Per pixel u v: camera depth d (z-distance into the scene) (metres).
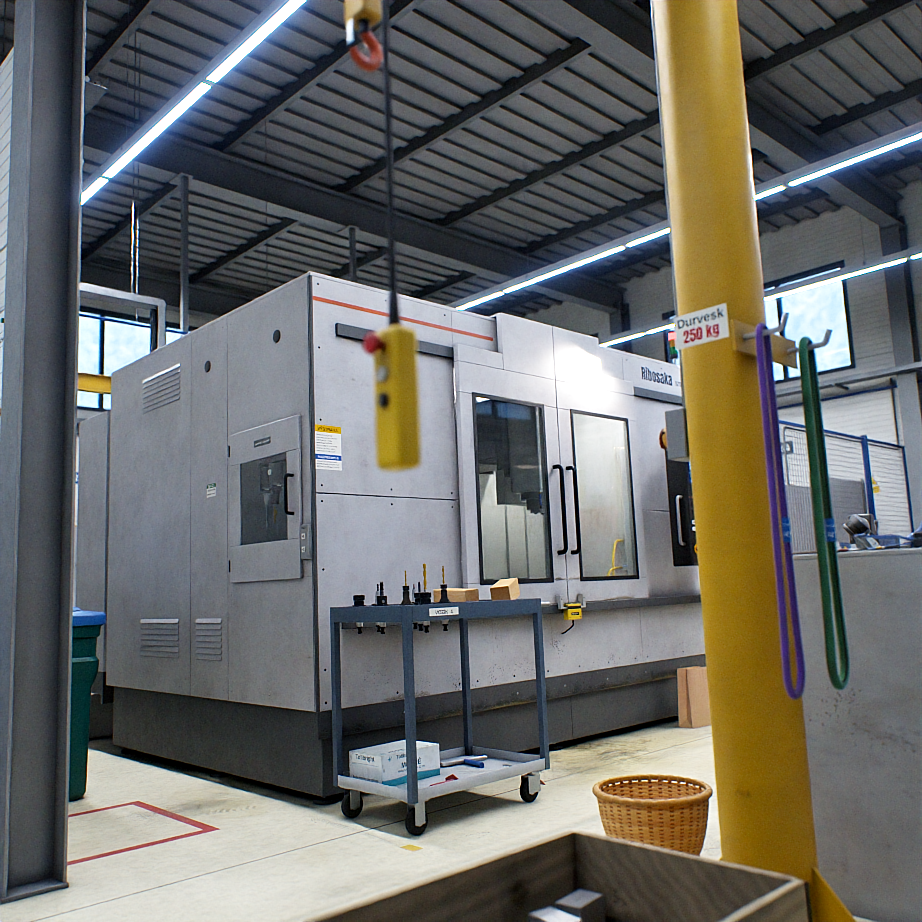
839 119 8.205
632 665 5.509
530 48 6.993
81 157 3.320
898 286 9.568
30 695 3.037
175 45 6.783
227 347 4.740
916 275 9.640
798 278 10.679
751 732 2.158
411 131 8.168
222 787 4.396
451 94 7.647
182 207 7.804
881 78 7.612
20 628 3.044
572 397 5.355
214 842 3.412
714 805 3.655
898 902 2.337
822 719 2.518
